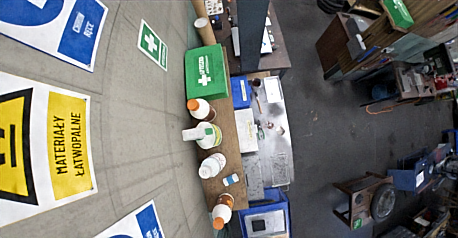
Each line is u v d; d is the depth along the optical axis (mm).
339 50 1400
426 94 1090
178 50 474
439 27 417
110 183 153
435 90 1096
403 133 1870
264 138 1051
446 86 934
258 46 704
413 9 417
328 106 1882
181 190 378
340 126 1871
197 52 502
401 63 1103
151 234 201
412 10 427
